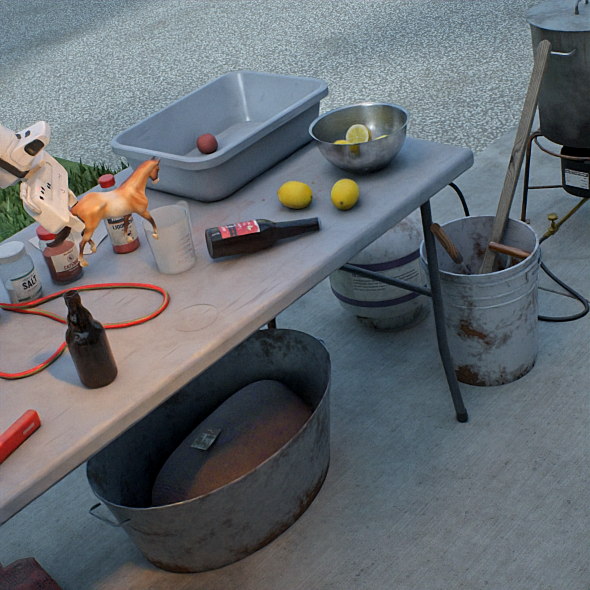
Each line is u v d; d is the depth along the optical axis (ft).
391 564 7.411
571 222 10.947
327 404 7.989
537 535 7.354
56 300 6.698
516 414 8.531
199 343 5.956
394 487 8.091
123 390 5.703
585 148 10.812
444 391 8.978
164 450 8.595
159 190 7.748
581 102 9.688
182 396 8.653
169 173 7.478
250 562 7.699
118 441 8.132
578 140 9.933
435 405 8.842
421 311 10.081
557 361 9.011
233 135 8.400
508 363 8.770
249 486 7.311
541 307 9.745
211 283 6.501
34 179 5.658
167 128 8.097
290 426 8.130
